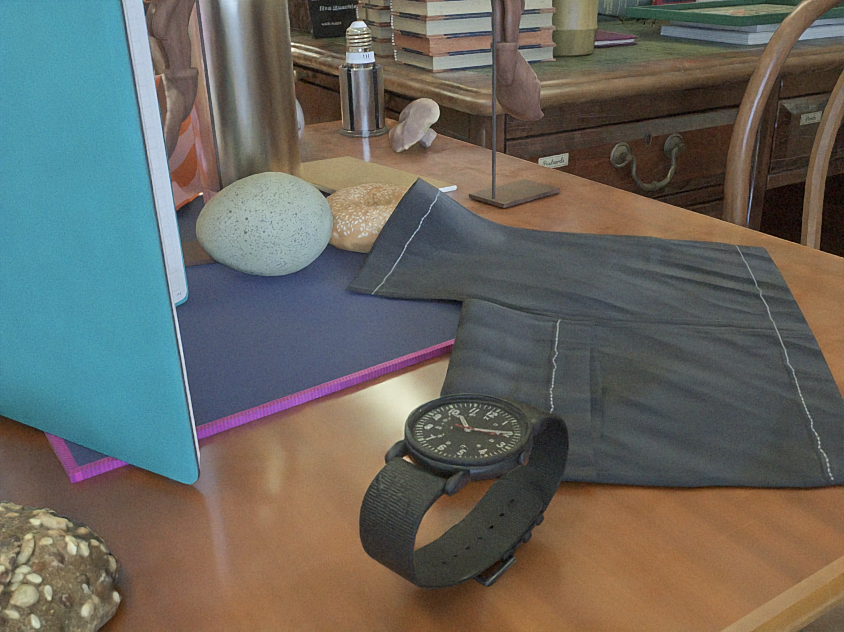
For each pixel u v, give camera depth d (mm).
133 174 250
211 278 483
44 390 320
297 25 1605
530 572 256
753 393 347
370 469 309
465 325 389
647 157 1071
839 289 450
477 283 457
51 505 294
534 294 440
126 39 233
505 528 266
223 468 312
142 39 393
